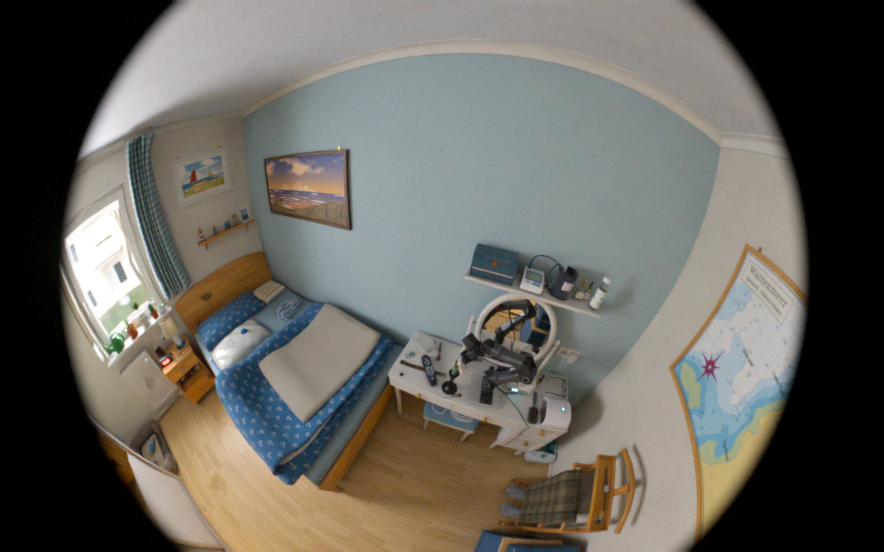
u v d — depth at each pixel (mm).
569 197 784
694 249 549
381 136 965
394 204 1134
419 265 1266
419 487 1096
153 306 836
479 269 964
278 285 1973
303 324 1575
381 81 807
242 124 1262
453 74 698
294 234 1632
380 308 1604
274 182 1427
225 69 399
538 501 705
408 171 1012
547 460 1159
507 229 968
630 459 468
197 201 1117
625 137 550
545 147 728
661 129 439
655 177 555
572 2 181
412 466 1240
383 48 663
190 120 721
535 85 609
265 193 1564
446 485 1122
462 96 742
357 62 762
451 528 817
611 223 746
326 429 956
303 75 839
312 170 1218
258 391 1033
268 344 1285
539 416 992
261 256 2014
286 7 212
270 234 1821
